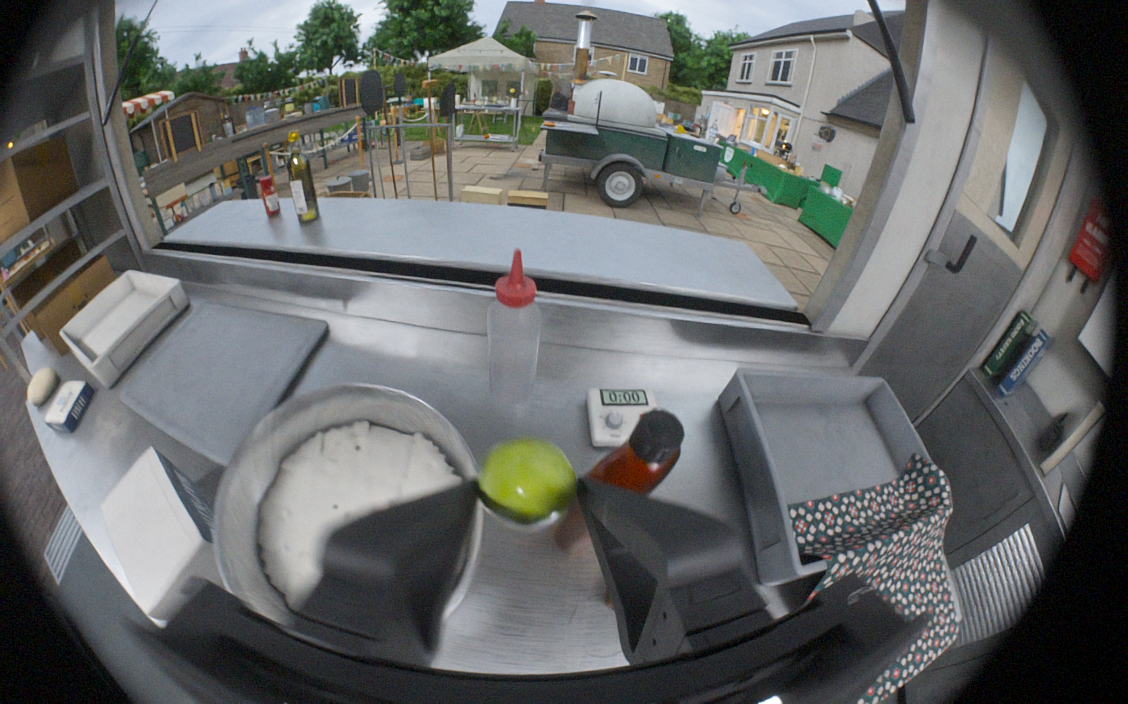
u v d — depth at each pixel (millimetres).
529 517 91
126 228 457
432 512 76
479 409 420
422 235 612
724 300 526
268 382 384
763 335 487
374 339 504
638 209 3886
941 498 186
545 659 183
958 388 544
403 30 12994
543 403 438
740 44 9592
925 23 137
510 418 414
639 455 180
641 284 531
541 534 292
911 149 255
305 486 241
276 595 147
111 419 228
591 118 3572
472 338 531
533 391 454
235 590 115
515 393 448
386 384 434
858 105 4880
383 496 253
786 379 412
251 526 186
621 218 3552
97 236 520
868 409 411
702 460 370
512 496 93
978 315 392
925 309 420
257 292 542
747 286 564
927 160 261
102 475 155
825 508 278
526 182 4370
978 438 395
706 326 486
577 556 273
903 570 161
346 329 514
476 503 115
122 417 243
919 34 161
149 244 521
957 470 446
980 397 425
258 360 412
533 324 514
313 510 223
